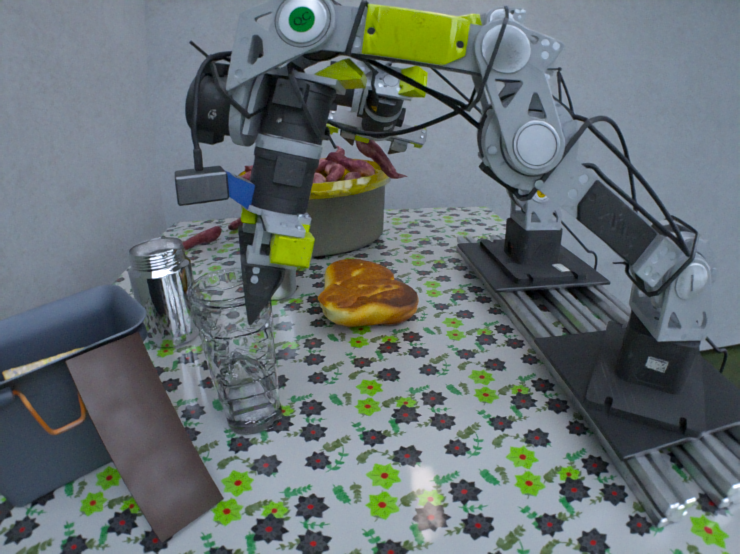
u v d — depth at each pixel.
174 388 0.485
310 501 0.345
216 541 0.301
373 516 0.330
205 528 0.312
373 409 0.455
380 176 0.821
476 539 0.303
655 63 1.157
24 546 0.271
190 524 0.314
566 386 0.458
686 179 1.329
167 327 0.548
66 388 0.311
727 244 1.453
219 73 0.338
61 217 0.725
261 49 0.326
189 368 0.523
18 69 0.562
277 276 0.344
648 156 1.289
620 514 0.304
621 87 1.191
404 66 1.148
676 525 0.282
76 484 0.336
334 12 0.288
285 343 0.578
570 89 1.192
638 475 0.317
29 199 0.621
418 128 0.428
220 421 0.436
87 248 0.826
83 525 0.296
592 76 1.176
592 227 0.336
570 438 0.398
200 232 0.952
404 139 0.696
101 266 0.886
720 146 1.281
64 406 0.314
